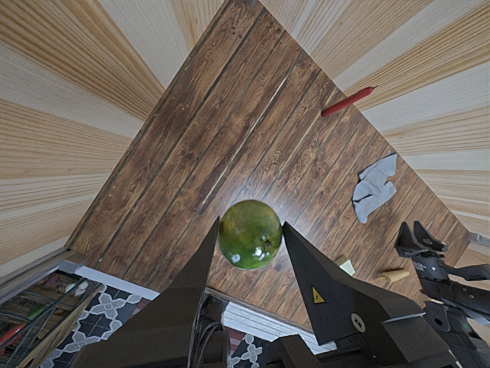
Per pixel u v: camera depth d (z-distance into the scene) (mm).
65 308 906
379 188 454
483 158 329
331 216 441
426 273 360
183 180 337
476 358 277
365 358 61
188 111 319
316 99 377
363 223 472
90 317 1116
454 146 343
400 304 61
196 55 307
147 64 230
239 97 337
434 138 354
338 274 83
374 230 487
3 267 214
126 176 312
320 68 367
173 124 316
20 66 122
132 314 1174
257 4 317
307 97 371
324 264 88
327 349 494
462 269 311
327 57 336
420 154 416
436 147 370
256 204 116
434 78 261
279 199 396
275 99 355
